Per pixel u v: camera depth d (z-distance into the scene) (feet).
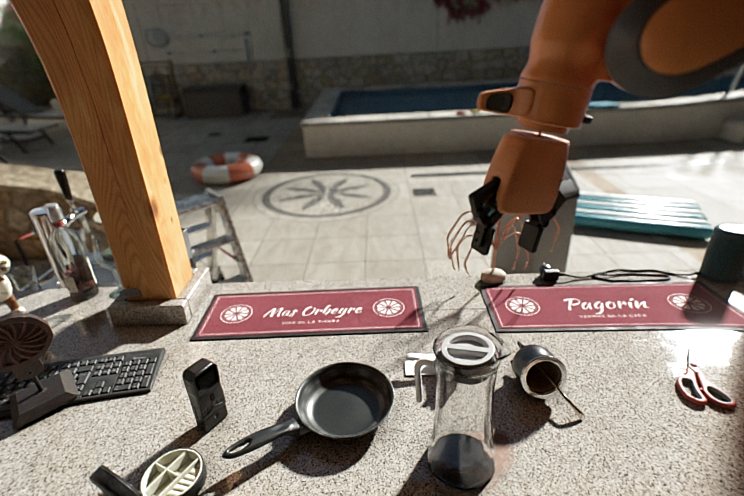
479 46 30.270
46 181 11.045
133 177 3.598
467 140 19.905
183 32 30.209
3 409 3.260
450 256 4.259
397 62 30.697
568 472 2.613
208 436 2.954
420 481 2.598
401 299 4.250
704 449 2.760
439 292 4.355
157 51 30.759
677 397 3.087
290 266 11.320
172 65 31.055
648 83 1.428
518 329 3.779
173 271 4.085
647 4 1.380
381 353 3.599
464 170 17.655
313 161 19.860
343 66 30.894
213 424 2.996
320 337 3.818
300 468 2.710
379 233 12.827
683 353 3.462
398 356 3.558
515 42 30.130
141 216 3.747
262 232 13.272
